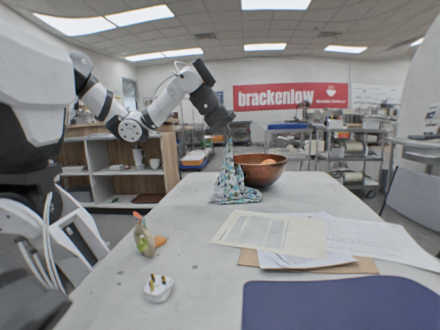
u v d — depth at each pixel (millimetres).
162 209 796
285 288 405
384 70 7118
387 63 7055
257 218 689
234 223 668
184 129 5408
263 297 388
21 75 432
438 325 329
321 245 528
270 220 671
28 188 536
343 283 397
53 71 495
